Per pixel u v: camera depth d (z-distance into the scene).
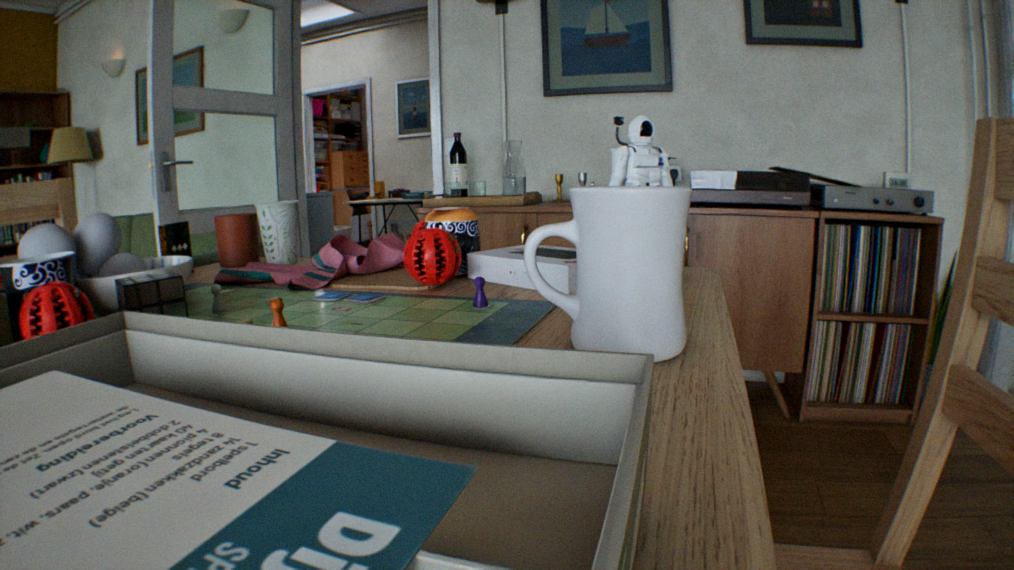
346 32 5.510
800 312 1.703
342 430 0.220
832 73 1.854
